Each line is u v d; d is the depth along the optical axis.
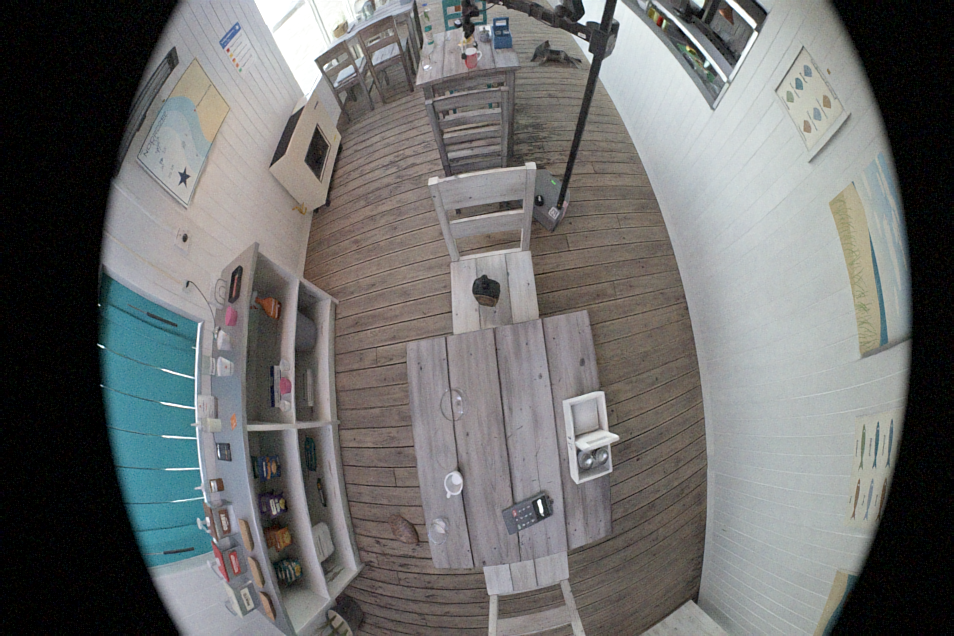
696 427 1.419
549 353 0.801
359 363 1.545
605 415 0.685
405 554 1.263
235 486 0.489
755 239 0.841
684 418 1.440
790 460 0.521
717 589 0.843
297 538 0.810
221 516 0.349
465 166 1.376
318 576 0.766
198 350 0.537
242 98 0.635
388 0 1.828
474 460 0.732
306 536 0.824
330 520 1.178
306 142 1.356
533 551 0.662
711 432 1.331
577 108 2.055
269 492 0.810
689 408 1.456
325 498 1.203
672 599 1.083
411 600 1.172
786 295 0.641
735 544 0.825
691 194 1.371
